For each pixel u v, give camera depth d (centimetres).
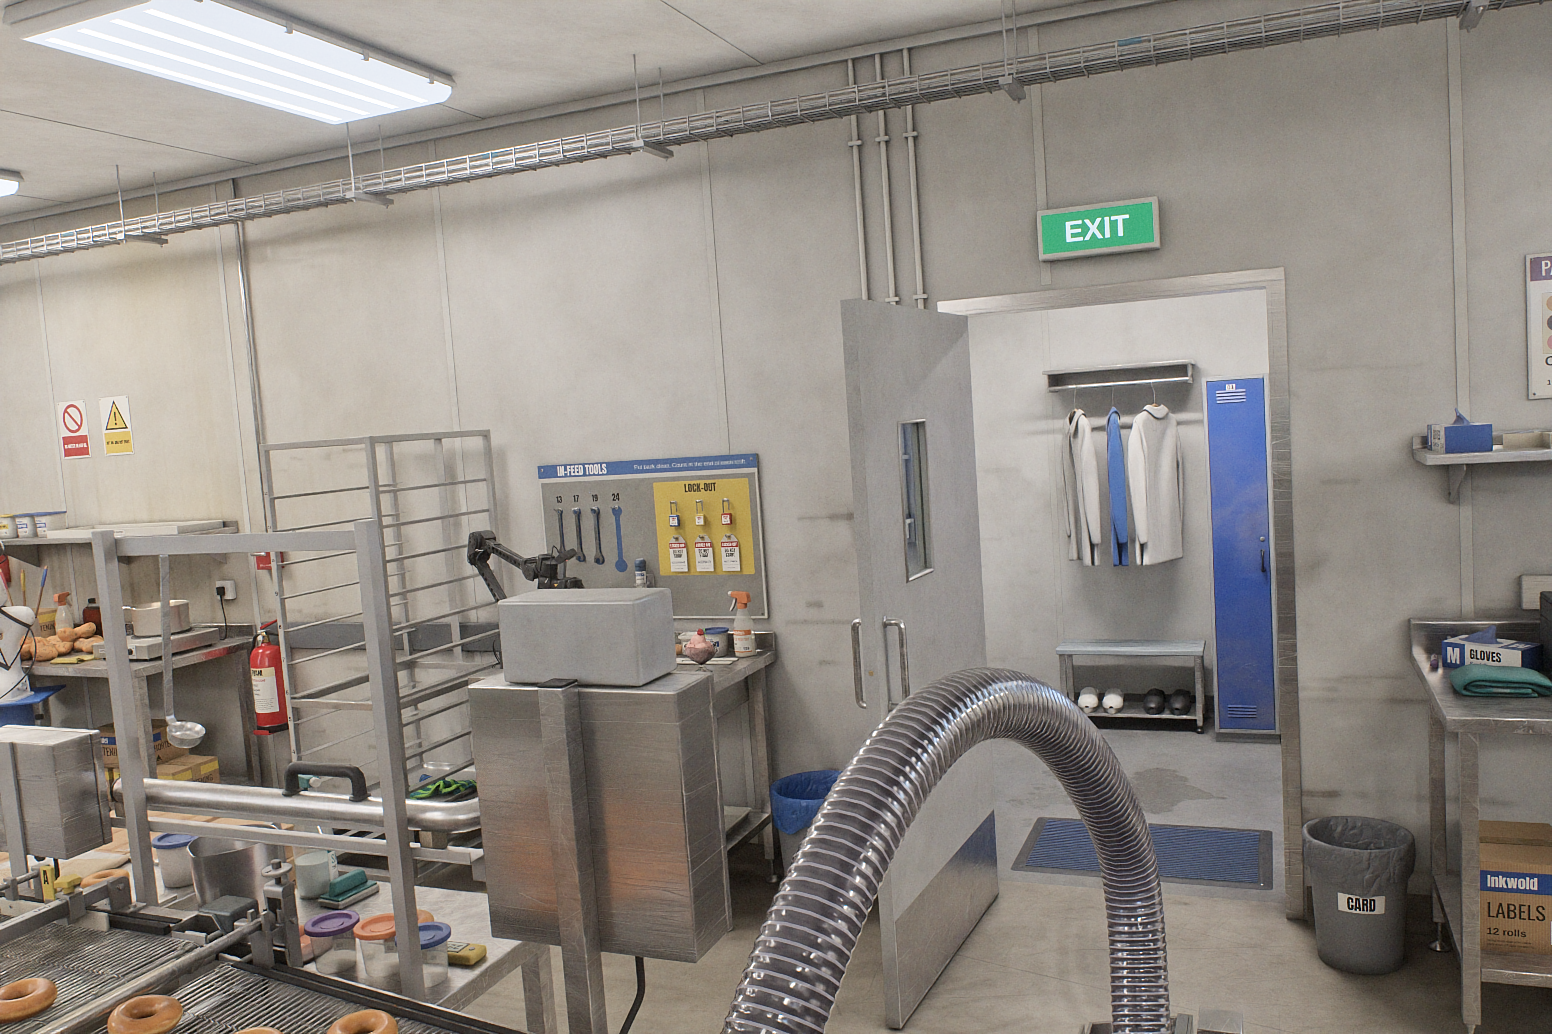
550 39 375.5
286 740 541.7
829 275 420.0
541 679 165.8
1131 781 532.3
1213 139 368.0
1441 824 350.4
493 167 425.6
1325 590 369.4
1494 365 345.5
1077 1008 336.7
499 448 480.5
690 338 443.1
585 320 459.3
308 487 520.9
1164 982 97.4
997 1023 331.6
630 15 358.8
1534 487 344.9
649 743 159.1
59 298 568.4
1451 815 362.2
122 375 557.4
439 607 500.4
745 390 436.9
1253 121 363.1
